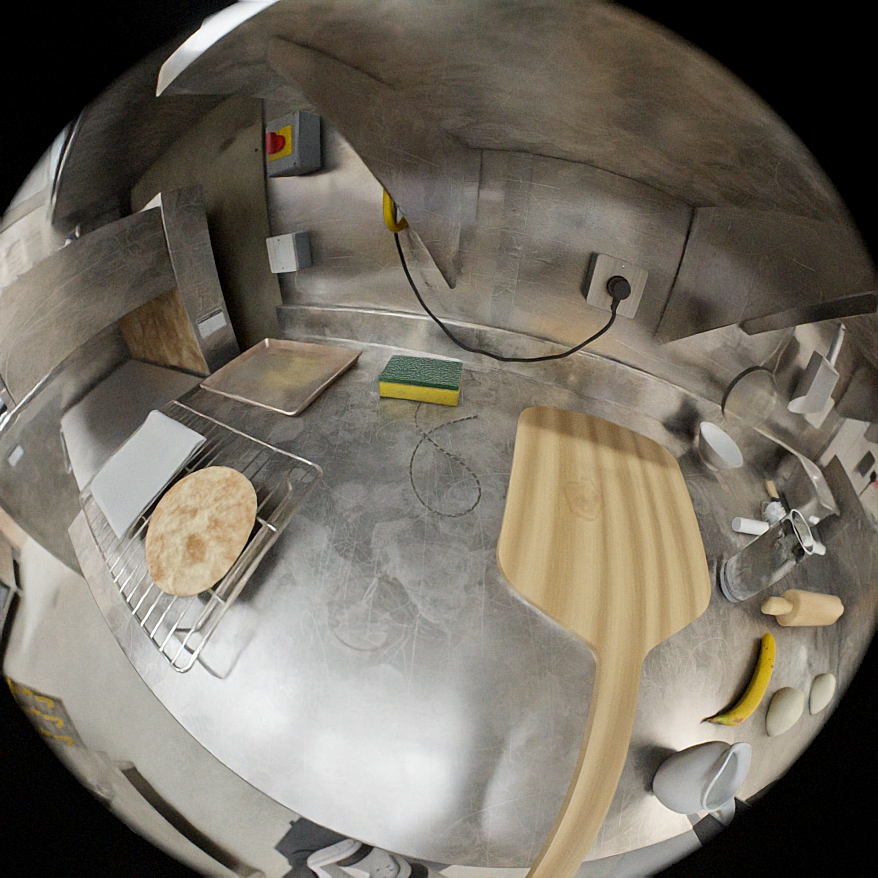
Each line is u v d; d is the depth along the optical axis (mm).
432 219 279
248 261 541
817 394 176
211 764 379
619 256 319
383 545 274
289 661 183
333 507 303
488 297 460
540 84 76
